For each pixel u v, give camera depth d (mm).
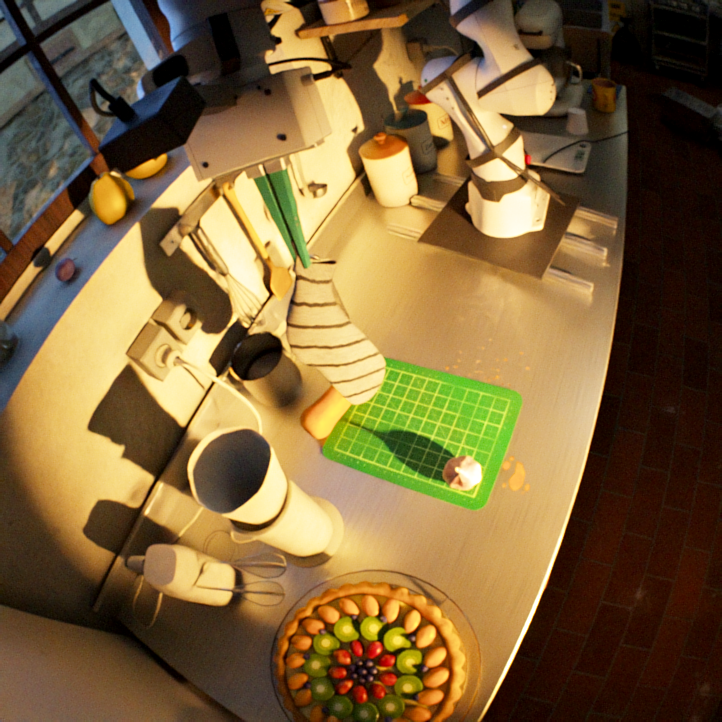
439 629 543
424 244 991
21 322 612
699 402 1430
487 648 554
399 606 581
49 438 581
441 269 969
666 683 941
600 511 1361
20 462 534
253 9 296
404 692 501
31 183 3302
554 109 1182
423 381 828
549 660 1139
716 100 2487
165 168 736
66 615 625
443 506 697
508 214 896
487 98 682
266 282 967
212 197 753
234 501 588
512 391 769
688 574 1125
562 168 1037
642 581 1178
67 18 527
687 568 1137
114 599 706
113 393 685
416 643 537
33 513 562
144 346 680
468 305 897
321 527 669
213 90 305
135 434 743
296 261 457
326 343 526
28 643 422
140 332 709
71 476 627
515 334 832
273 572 705
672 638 1025
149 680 578
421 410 798
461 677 497
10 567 518
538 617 1234
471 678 533
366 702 503
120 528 738
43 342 549
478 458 722
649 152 2268
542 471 681
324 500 751
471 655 554
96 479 676
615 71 2977
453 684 492
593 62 1772
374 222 1115
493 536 648
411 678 508
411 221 1081
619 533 1297
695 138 2258
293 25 793
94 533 682
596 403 713
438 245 973
